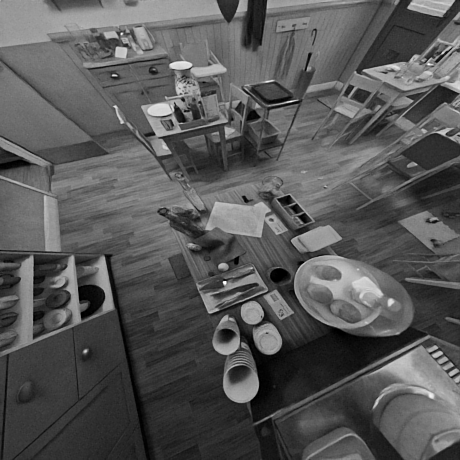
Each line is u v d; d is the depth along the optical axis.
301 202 1.750
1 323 0.711
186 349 1.173
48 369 0.713
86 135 1.794
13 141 1.630
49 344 0.759
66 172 1.972
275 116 2.472
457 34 1.595
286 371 0.386
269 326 0.462
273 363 0.427
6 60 1.405
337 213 1.684
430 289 1.345
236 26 1.687
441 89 1.847
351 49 2.317
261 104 1.261
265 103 1.265
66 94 1.749
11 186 1.425
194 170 1.974
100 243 1.550
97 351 0.933
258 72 2.192
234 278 0.541
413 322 1.240
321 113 2.500
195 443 0.967
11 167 2.017
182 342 1.192
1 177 1.377
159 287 1.366
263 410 0.311
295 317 0.506
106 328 1.055
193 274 0.567
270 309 0.516
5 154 1.839
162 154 1.489
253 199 0.706
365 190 1.818
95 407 0.797
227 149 2.141
